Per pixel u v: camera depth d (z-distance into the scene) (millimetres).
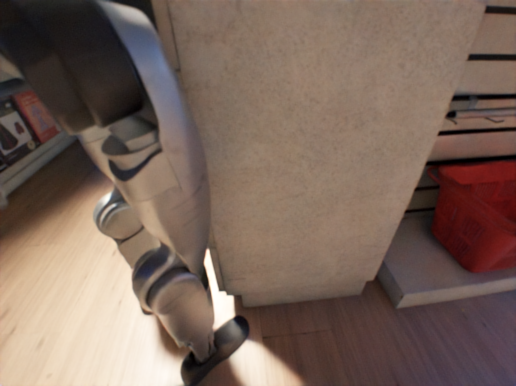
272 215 463
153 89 197
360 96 338
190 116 239
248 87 321
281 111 344
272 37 288
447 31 294
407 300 629
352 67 314
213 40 285
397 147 393
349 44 298
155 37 189
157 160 228
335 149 387
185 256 327
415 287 622
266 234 494
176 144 234
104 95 176
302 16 277
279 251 529
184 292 355
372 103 346
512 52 531
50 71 153
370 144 386
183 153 246
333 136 373
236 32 282
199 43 286
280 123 354
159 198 253
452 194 595
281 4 268
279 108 341
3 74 1272
